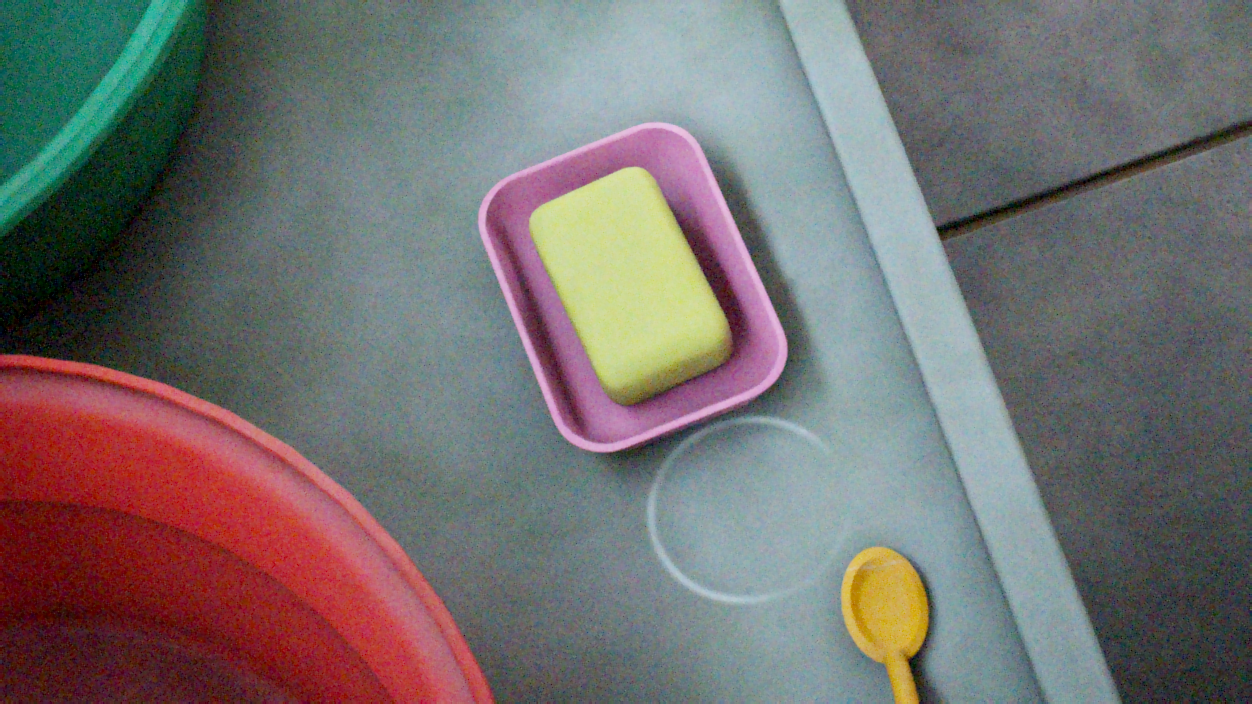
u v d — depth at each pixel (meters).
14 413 0.876
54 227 0.990
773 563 0.962
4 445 0.889
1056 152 1.931
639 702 0.940
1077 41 1.977
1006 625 0.938
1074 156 1.928
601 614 0.960
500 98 1.080
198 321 1.044
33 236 0.979
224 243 1.061
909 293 0.997
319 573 0.854
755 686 0.938
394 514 0.991
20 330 1.051
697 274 0.993
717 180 1.048
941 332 0.987
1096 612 1.746
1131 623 1.739
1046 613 0.924
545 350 1.008
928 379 0.978
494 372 1.017
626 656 0.950
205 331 1.041
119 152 0.999
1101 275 1.876
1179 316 1.851
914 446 0.979
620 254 0.998
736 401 0.975
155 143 1.041
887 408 0.988
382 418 1.012
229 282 1.051
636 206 1.008
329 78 1.095
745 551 0.966
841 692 0.933
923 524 0.962
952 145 1.945
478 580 0.973
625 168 1.022
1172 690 1.710
